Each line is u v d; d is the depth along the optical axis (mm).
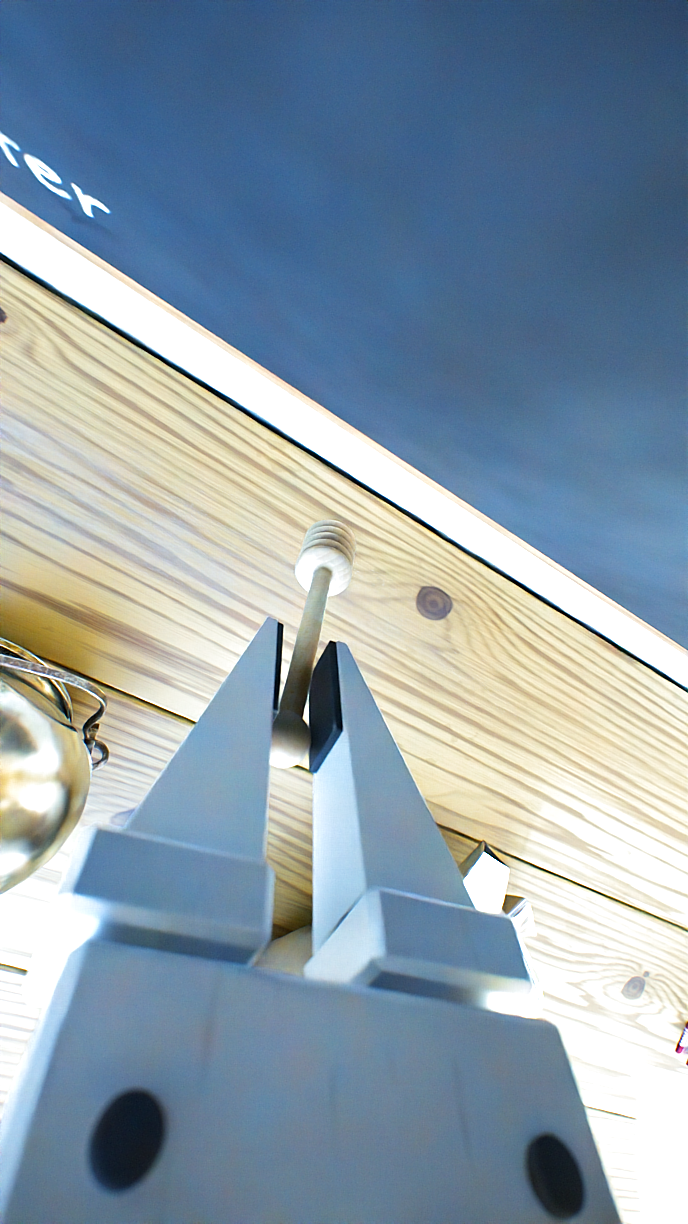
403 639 312
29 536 252
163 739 283
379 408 141
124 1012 54
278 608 289
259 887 76
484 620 324
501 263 68
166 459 263
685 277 56
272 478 278
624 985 401
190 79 66
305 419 232
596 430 94
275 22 53
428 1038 64
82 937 67
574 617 350
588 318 69
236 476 273
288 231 86
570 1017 391
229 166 78
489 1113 60
